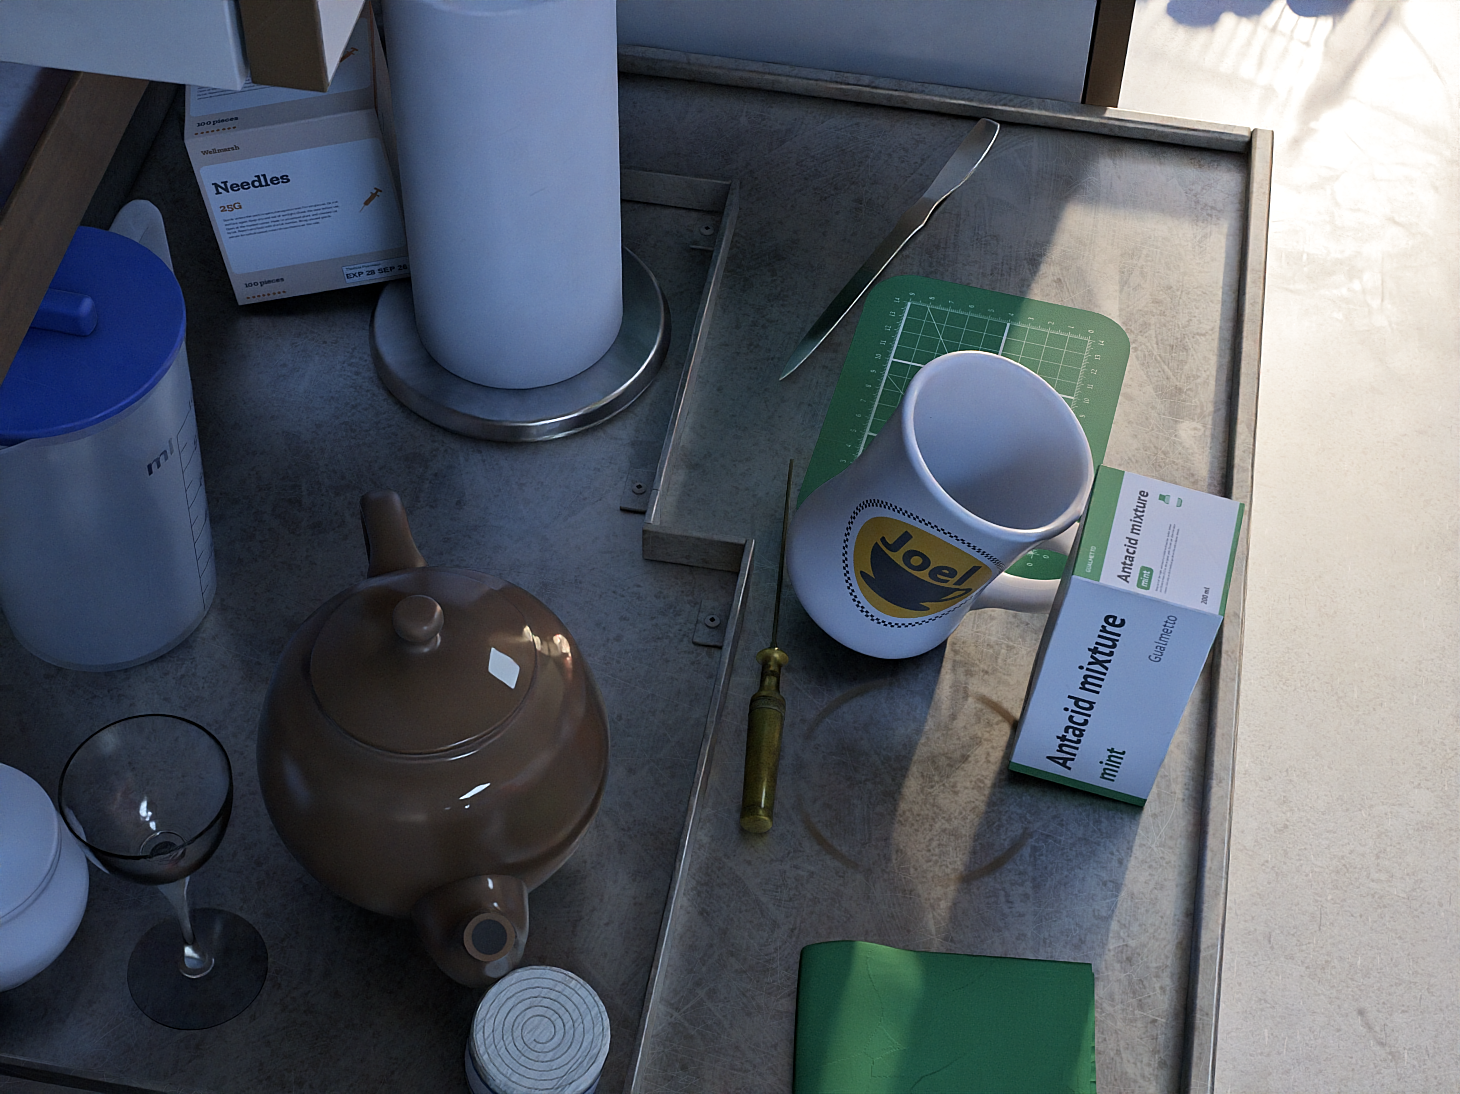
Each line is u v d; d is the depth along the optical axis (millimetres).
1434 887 2120
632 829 1075
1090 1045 1010
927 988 1020
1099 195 1324
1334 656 2269
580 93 1092
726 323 1261
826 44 1385
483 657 971
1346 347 2509
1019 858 1069
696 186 1299
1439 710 2234
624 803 1083
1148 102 2732
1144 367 1248
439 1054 1007
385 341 1233
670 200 1309
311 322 1257
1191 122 1343
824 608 1105
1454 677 2257
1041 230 1307
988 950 1041
